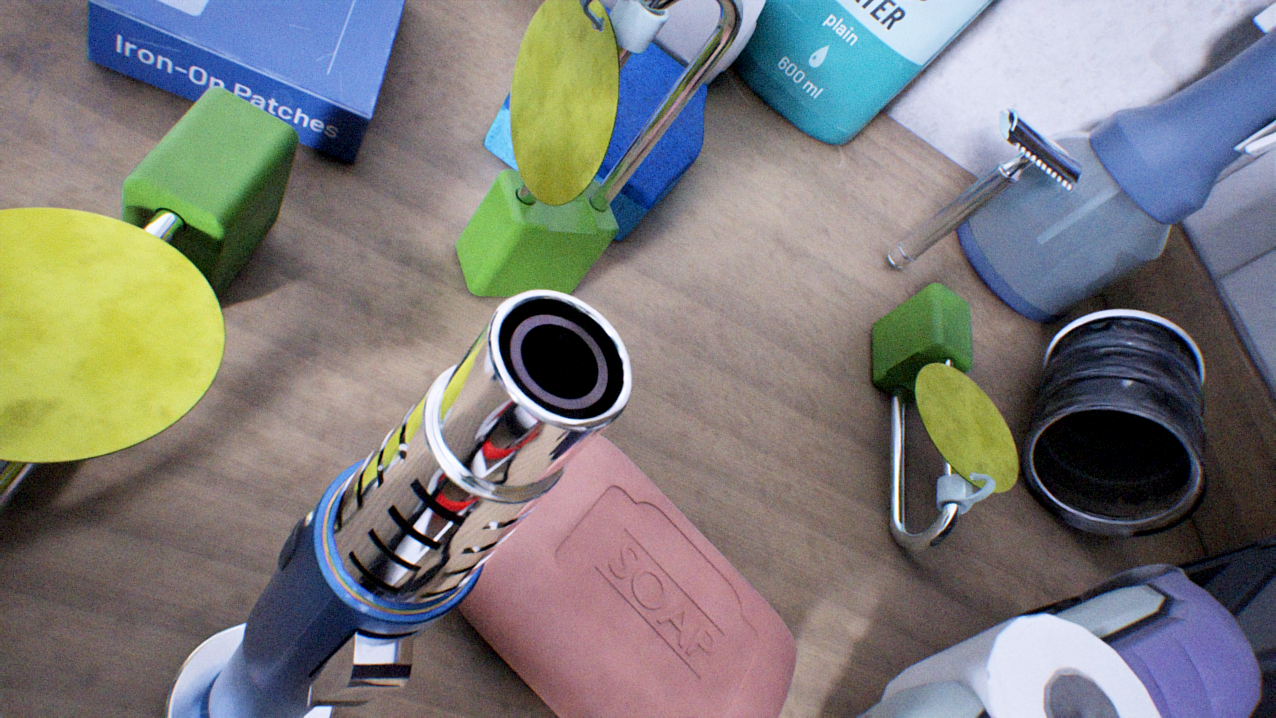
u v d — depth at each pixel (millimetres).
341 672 86
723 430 274
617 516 197
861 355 347
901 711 60
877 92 407
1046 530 352
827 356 332
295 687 105
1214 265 502
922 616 279
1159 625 70
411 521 68
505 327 62
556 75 196
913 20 374
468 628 190
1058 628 65
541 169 205
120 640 153
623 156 227
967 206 369
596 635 178
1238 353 453
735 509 258
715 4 356
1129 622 70
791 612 247
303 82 223
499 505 64
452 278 245
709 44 197
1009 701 59
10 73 203
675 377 276
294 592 88
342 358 210
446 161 271
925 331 321
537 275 247
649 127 217
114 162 205
